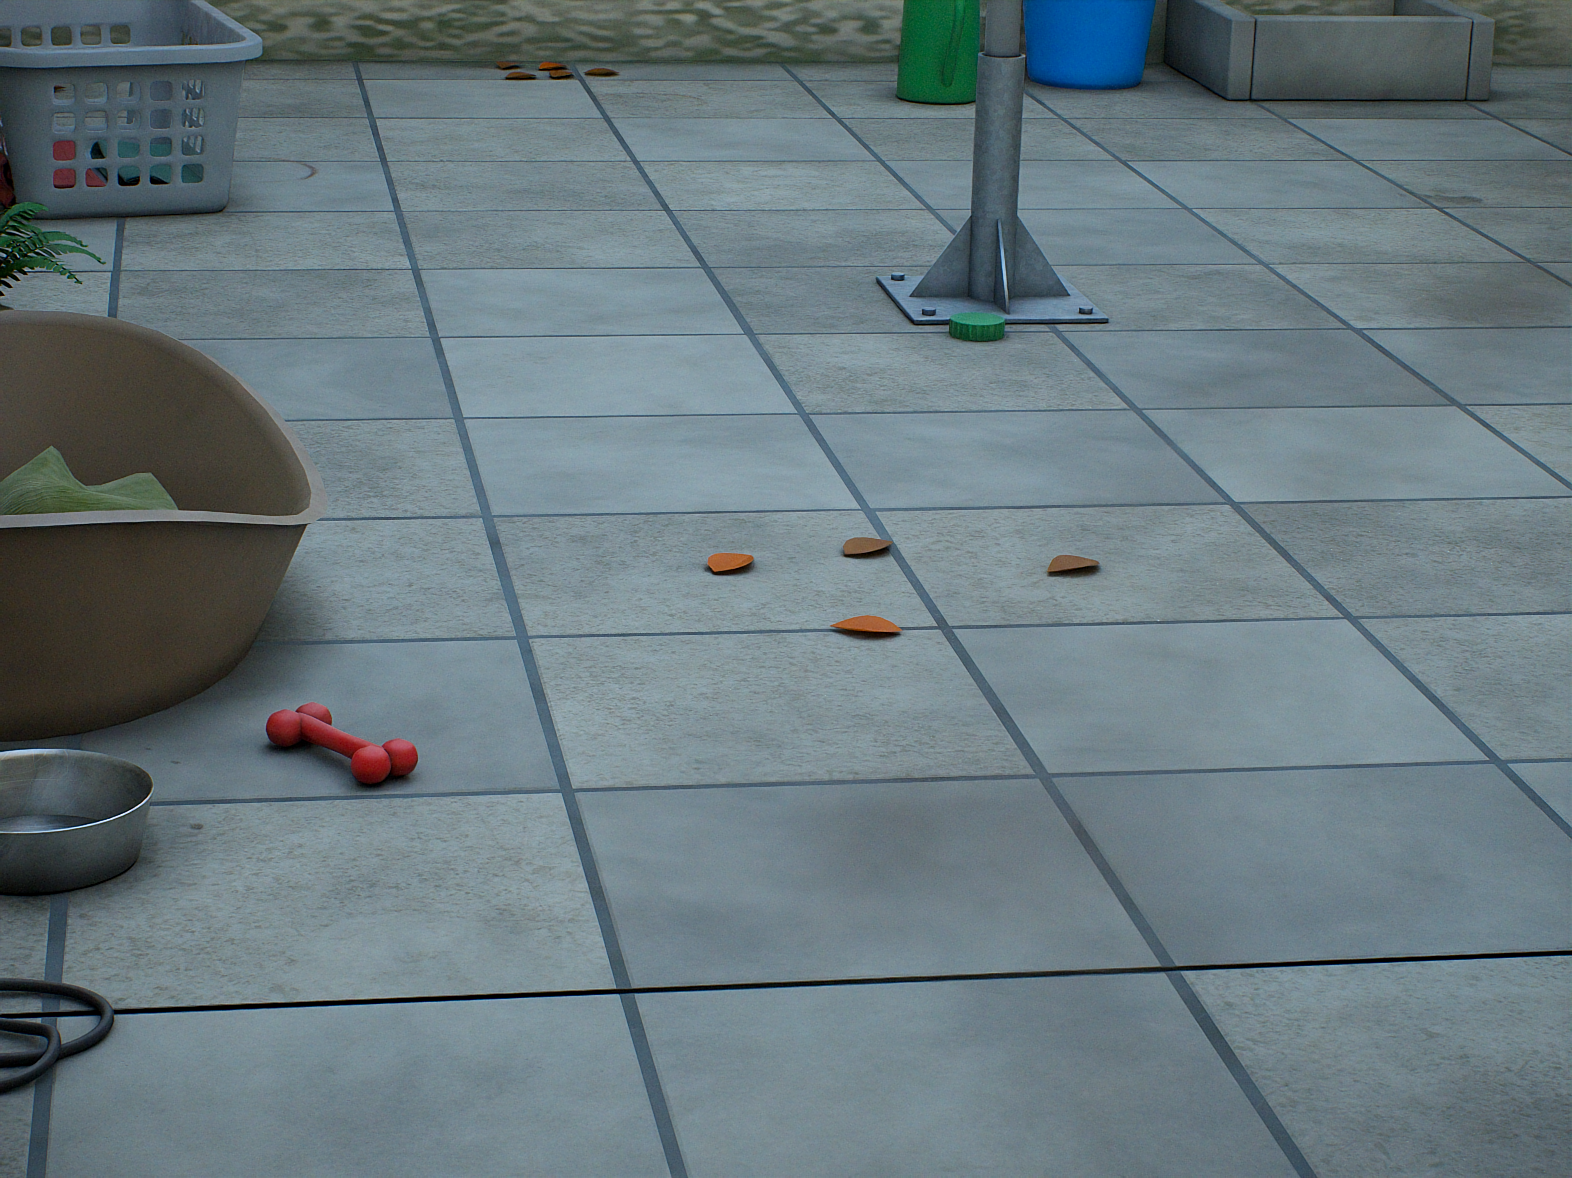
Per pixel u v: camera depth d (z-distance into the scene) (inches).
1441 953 100.65
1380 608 132.39
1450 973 99.24
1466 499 147.72
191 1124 87.75
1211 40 249.80
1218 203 209.61
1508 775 115.23
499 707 118.60
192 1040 92.48
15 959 97.22
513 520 140.32
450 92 240.11
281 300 177.08
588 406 158.30
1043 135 230.60
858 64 257.55
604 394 160.49
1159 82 253.63
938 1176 86.21
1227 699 121.68
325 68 248.51
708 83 247.16
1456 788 113.74
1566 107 248.14
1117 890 104.59
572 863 105.24
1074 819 110.17
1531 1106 91.03
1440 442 156.62
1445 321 180.34
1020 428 156.78
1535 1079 92.63
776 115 235.18
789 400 160.58
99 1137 86.92
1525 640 129.09
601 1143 87.40
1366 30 246.52
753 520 141.29
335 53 252.25
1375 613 131.77
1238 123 237.47
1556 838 109.67
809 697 120.55
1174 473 150.14
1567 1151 88.57
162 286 179.32
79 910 100.71
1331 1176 86.81
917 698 120.80
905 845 107.48
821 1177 85.96
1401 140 232.89
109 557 111.99
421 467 147.48
